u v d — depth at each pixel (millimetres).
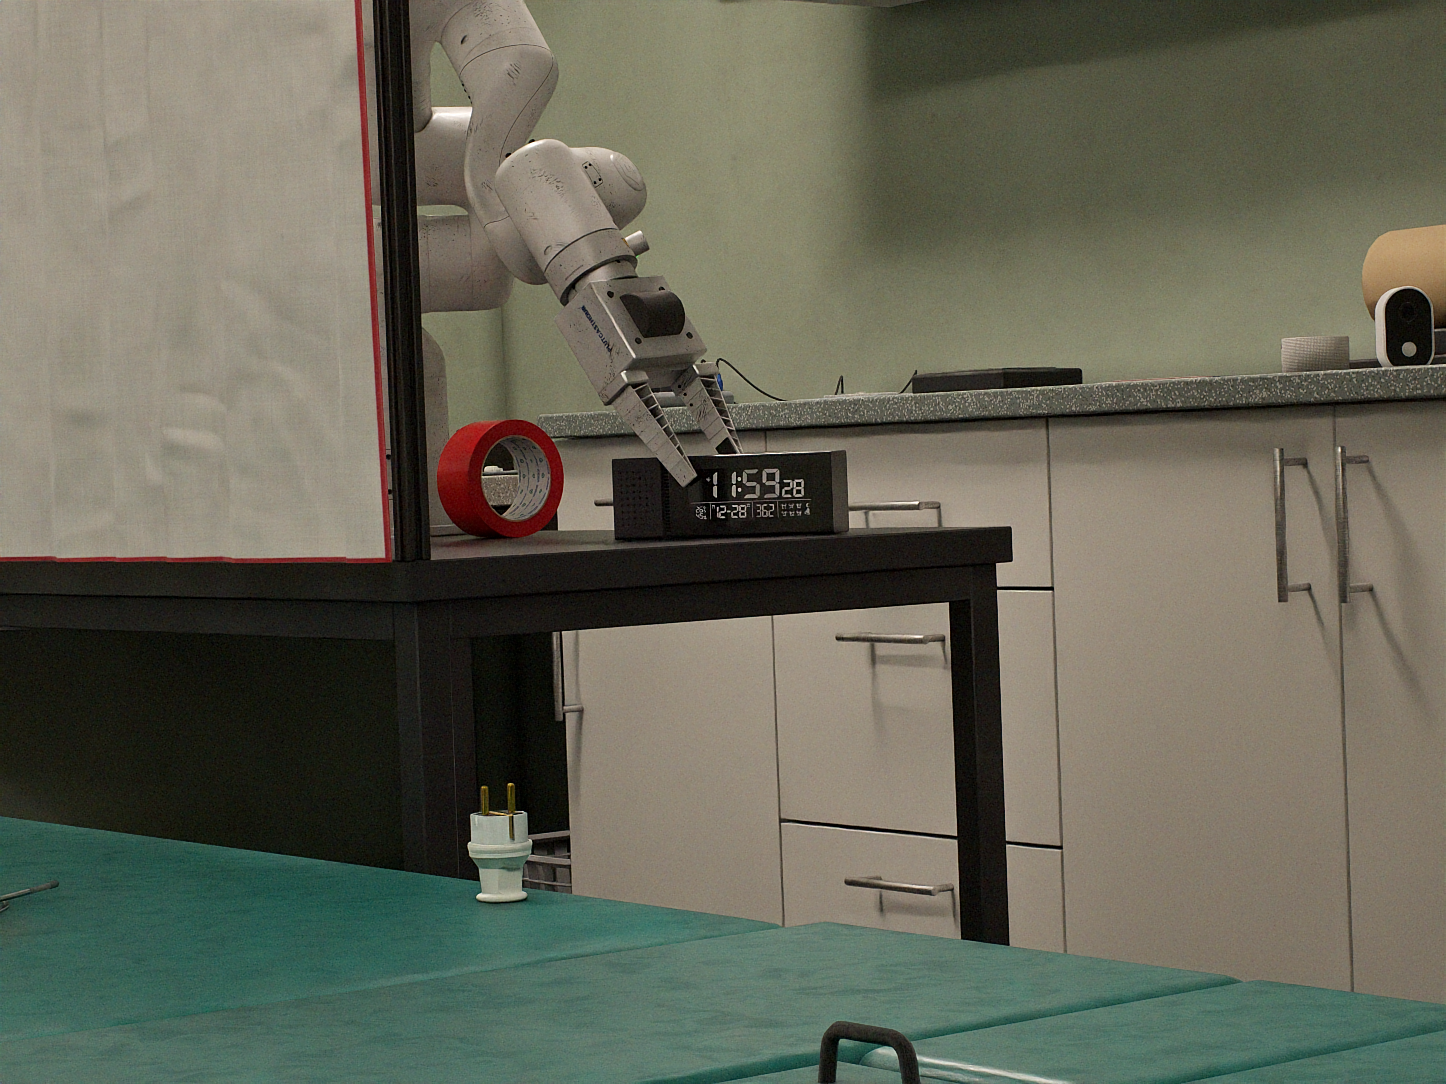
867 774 4052
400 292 2496
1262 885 3556
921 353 4810
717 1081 1556
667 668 4355
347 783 5449
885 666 4016
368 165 2480
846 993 1759
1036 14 4593
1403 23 4093
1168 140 4410
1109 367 4515
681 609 2667
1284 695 3519
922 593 2820
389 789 5498
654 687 4378
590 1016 1717
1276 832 3537
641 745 4407
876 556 2777
